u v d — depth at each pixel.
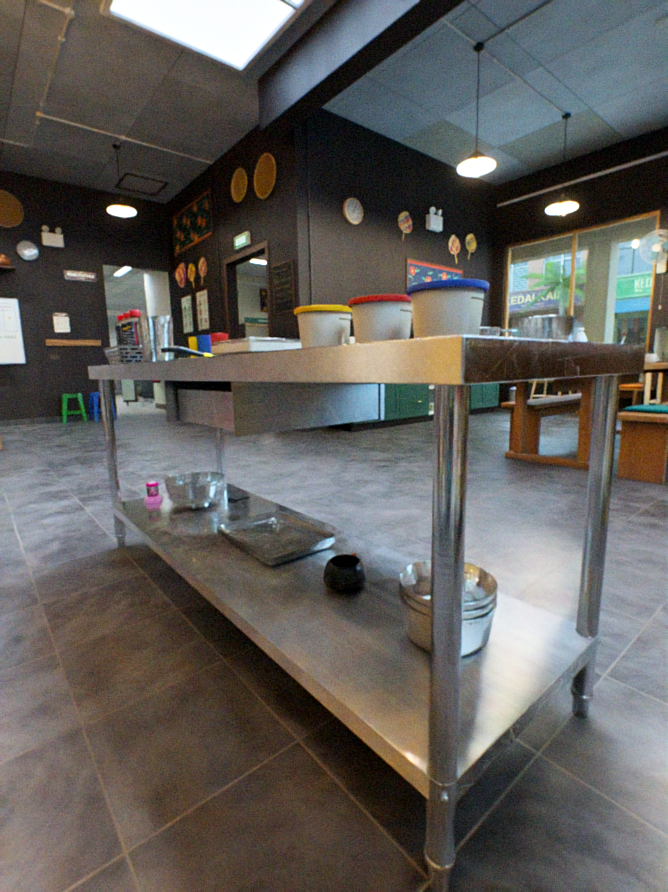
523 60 4.327
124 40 3.941
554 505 2.411
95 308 7.356
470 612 0.826
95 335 7.403
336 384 1.244
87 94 4.699
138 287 11.648
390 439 4.735
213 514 1.771
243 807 0.780
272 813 0.768
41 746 0.916
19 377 6.799
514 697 0.759
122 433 5.689
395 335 0.685
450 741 0.591
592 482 0.876
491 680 0.802
